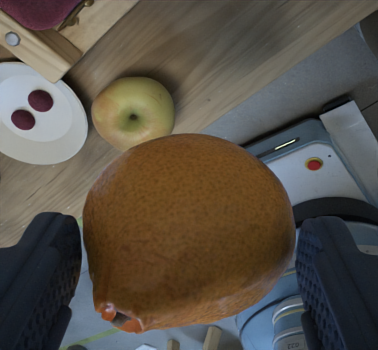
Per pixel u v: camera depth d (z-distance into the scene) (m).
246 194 0.123
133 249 0.115
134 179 0.126
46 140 0.428
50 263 0.101
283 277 0.919
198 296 0.115
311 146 1.070
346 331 0.077
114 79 0.377
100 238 0.123
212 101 0.378
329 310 0.096
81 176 0.461
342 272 0.094
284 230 0.128
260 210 0.123
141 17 0.336
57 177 0.468
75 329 2.344
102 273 0.116
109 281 0.113
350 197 1.159
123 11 0.317
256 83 0.360
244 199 0.122
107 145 0.428
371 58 1.096
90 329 2.314
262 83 0.359
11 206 0.513
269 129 1.296
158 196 0.120
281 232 0.127
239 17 0.324
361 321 0.078
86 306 2.145
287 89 1.199
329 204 1.141
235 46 0.341
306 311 0.113
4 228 0.545
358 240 0.918
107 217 0.124
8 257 0.099
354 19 0.310
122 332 2.278
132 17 0.337
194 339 2.214
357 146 1.124
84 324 2.284
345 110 1.094
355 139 1.111
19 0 0.273
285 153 1.110
